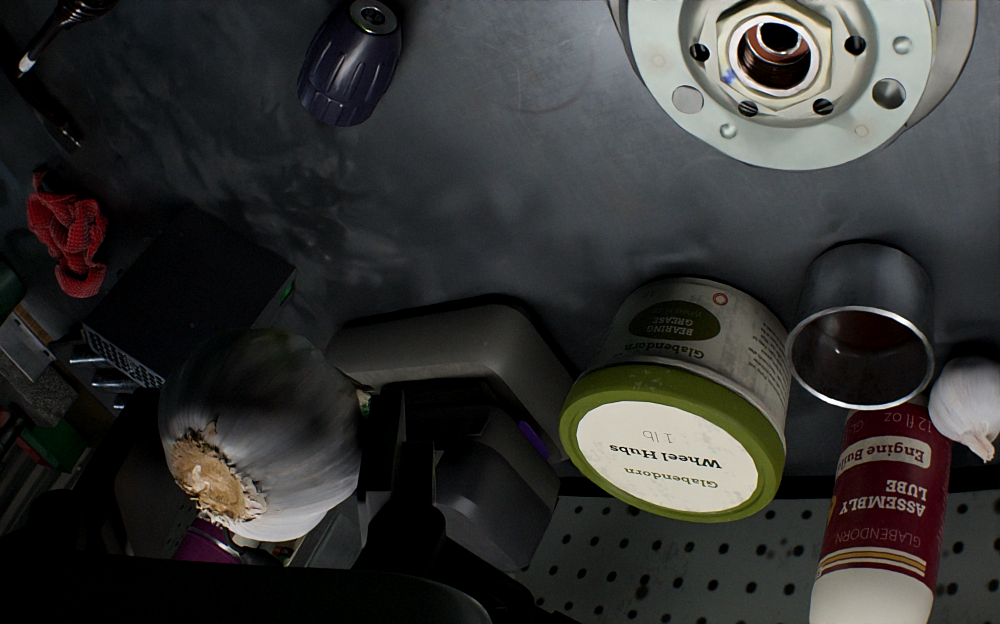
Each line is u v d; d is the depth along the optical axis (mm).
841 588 316
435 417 443
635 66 247
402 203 445
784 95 215
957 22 213
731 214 352
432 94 376
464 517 389
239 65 417
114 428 153
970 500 377
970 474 442
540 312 464
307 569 103
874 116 216
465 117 378
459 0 329
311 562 623
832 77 209
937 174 287
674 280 391
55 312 879
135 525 147
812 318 313
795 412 432
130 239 632
